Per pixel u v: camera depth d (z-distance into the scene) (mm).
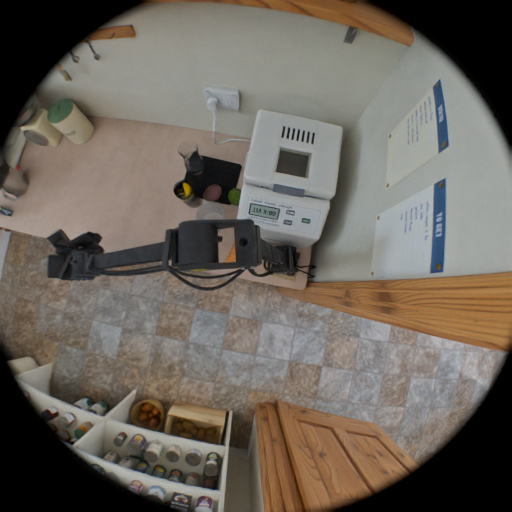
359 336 1780
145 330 1715
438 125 358
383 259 475
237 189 911
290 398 1689
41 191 929
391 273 437
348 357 1752
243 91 748
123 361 1672
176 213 941
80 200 931
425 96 399
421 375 1751
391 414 1696
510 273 192
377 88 626
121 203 937
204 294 1775
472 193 277
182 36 568
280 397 1687
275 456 1078
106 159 963
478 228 261
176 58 647
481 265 248
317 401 1693
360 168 688
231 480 1280
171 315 1741
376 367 1749
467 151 291
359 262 585
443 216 326
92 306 1720
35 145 960
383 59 531
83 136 935
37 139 897
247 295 1788
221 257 923
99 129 983
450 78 324
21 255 1745
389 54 511
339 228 776
